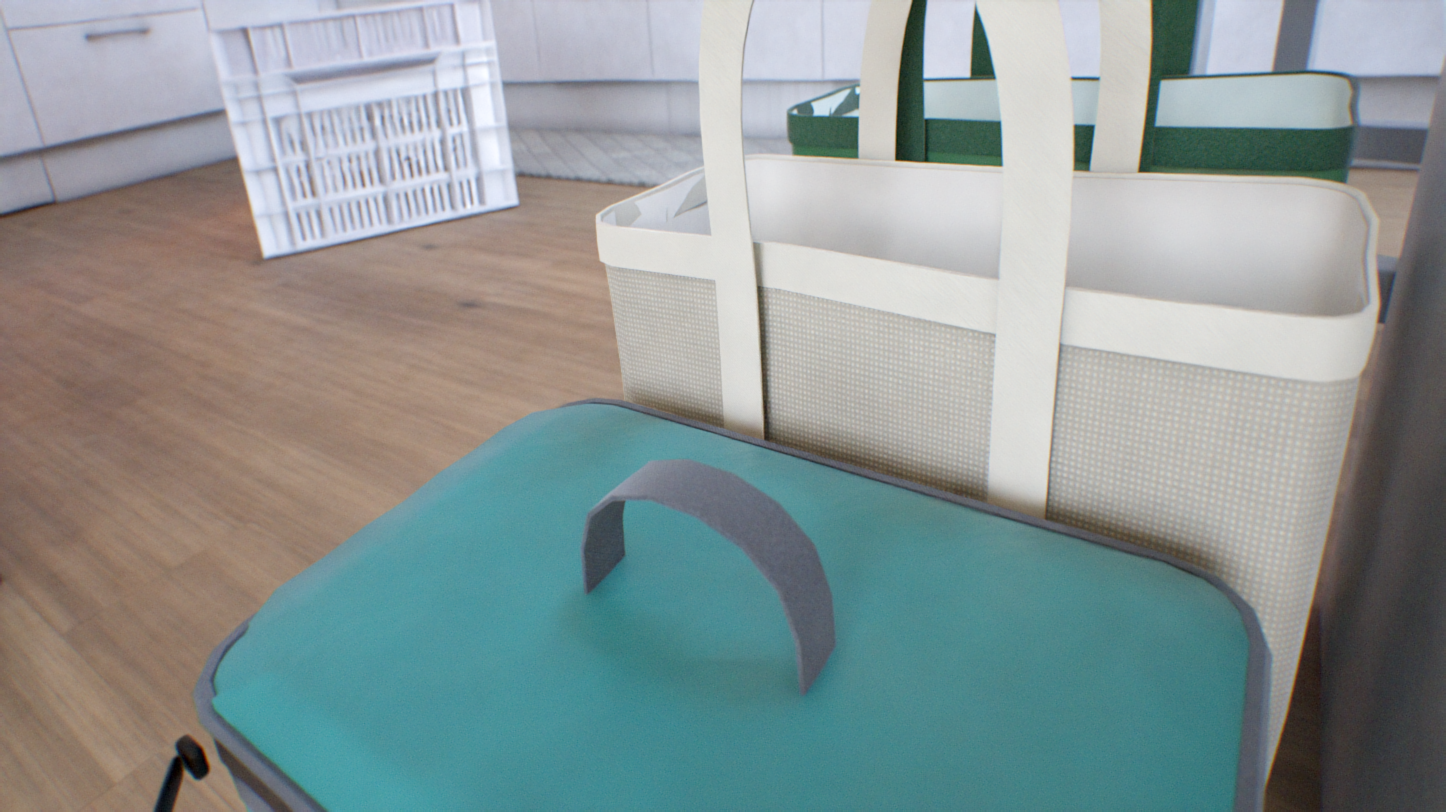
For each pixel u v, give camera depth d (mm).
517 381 1171
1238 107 575
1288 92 555
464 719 248
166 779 261
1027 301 313
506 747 238
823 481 337
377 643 280
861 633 262
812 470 345
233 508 951
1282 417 284
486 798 223
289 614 299
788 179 551
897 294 353
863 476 348
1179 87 594
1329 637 590
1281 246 394
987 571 281
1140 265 436
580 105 2819
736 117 357
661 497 253
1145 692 230
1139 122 425
